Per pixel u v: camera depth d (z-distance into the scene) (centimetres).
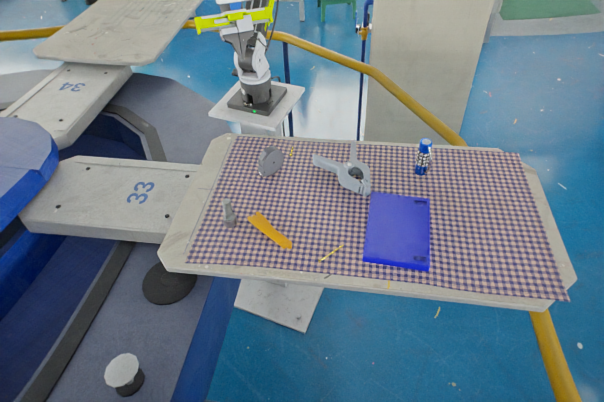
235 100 126.1
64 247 116.7
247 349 166.1
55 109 135.4
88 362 82.5
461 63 203.0
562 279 81.4
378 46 203.2
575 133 253.3
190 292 92.5
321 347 165.5
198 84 311.8
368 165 106.7
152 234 98.3
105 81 146.7
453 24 191.8
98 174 112.6
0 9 406.3
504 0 392.3
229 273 85.3
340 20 381.6
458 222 92.1
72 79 148.5
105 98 143.8
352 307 177.3
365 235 90.5
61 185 110.0
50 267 112.1
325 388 154.6
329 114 278.6
